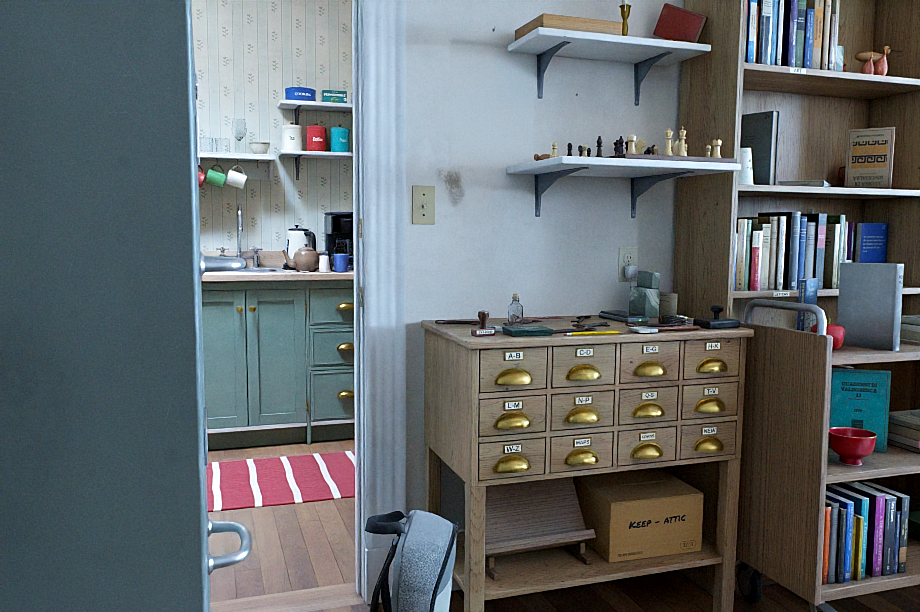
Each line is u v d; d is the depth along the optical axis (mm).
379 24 2119
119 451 585
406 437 2289
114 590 595
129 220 571
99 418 578
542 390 1921
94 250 565
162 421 593
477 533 1903
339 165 4430
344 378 3986
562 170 2159
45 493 572
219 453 3792
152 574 603
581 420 1937
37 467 568
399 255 2204
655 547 2166
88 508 582
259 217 4315
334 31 4343
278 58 4260
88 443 578
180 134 576
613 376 1984
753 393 2168
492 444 1891
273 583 2409
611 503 2109
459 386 1945
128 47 559
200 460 606
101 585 591
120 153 564
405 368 2245
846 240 2416
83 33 548
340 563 2557
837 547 2017
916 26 2499
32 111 543
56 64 545
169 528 603
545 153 2340
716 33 2265
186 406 598
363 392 2233
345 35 4365
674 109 2471
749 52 2221
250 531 2820
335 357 3959
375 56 2127
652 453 2017
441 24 2194
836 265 2405
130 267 575
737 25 2175
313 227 4415
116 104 560
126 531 593
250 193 4286
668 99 2460
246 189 4277
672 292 2540
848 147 2493
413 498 2316
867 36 2652
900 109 2565
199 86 4143
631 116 2423
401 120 2165
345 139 4271
